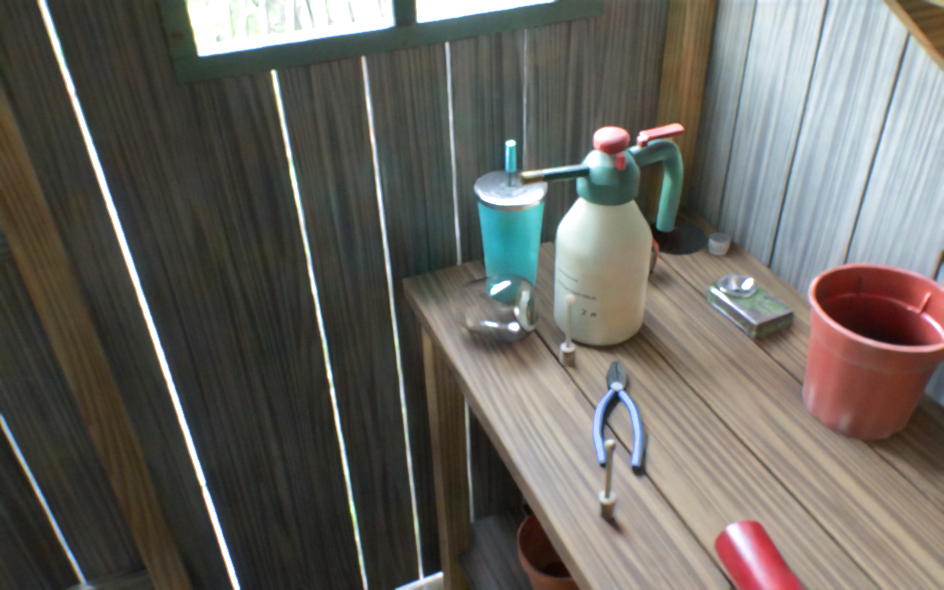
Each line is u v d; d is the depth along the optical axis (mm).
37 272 1068
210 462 1413
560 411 1052
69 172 1067
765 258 1297
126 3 986
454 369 1139
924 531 898
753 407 1052
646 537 898
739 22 1217
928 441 1001
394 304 1385
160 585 1453
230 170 1146
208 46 1064
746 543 827
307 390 1411
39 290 1082
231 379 1336
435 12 1156
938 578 851
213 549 1529
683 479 961
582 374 1107
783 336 1162
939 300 982
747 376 1098
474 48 1189
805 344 1147
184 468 1400
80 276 1147
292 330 1332
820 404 1010
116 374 1252
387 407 1507
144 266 1174
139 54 1021
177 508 1442
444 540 1621
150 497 1339
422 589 1828
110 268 1158
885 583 848
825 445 999
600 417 1026
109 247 1141
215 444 1396
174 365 1281
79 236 1116
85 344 1148
